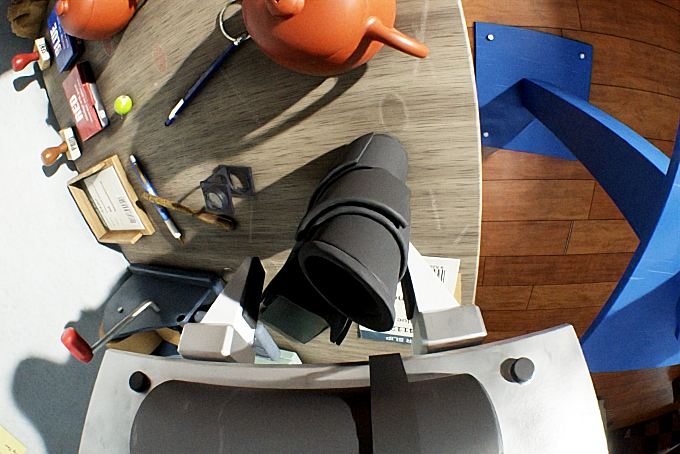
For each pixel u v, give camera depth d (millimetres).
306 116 222
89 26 162
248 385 60
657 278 140
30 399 268
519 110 828
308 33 120
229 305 94
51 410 301
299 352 456
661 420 1313
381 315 68
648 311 158
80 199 400
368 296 85
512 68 756
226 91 230
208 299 415
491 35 714
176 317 352
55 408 311
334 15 113
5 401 215
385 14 127
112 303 415
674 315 142
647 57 457
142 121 282
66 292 390
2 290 266
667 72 425
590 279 1064
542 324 1330
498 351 56
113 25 182
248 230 322
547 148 855
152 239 418
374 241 70
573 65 645
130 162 331
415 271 94
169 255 424
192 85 236
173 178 317
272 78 211
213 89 232
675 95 446
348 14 113
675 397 929
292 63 144
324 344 413
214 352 78
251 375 62
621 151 279
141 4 194
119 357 68
